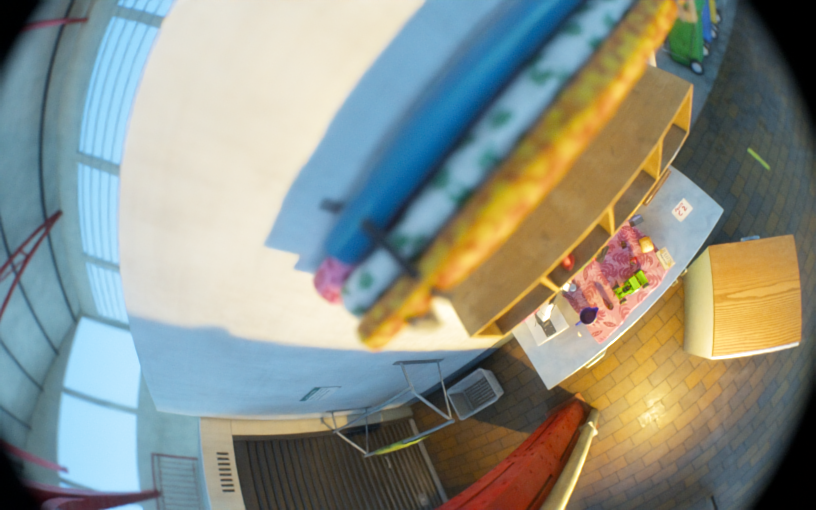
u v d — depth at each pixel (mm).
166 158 393
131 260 491
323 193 619
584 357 1115
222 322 801
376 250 560
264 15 292
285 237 667
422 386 2380
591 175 650
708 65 750
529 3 276
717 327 577
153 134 344
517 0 295
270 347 1011
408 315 502
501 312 794
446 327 1467
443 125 406
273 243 665
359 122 523
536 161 349
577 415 1364
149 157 369
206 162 446
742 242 502
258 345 972
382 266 539
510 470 784
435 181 468
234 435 1499
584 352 1124
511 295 783
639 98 513
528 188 368
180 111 347
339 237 524
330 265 676
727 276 575
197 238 555
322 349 1162
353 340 1195
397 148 441
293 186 575
